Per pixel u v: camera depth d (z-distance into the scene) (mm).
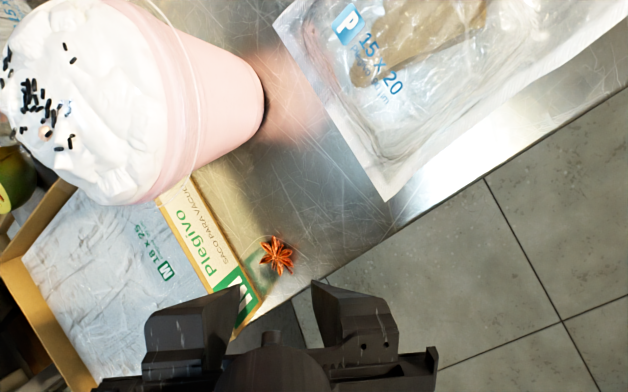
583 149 920
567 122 208
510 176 996
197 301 180
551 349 1078
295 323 1349
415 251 1148
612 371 1033
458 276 1120
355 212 268
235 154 291
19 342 1490
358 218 268
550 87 206
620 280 967
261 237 304
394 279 1199
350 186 264
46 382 805
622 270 959
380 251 1190
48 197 315
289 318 1316
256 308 310
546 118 210
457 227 1083
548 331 1067
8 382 1811
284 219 291
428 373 165
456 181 237
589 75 198
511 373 1141
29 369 1800
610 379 1040
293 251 296
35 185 372
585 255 981
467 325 1151
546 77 205
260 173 288
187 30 278
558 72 203
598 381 1054
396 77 188
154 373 158
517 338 1107
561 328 1052
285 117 268
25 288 385
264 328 1154
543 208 987
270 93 267
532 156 964
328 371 165
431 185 243
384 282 1214
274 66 261
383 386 162
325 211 276
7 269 379
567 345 1058
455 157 233
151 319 159
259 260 310
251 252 311
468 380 1199
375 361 165
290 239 294
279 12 249
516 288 1068
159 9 282
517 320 1091
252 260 313
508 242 1042
